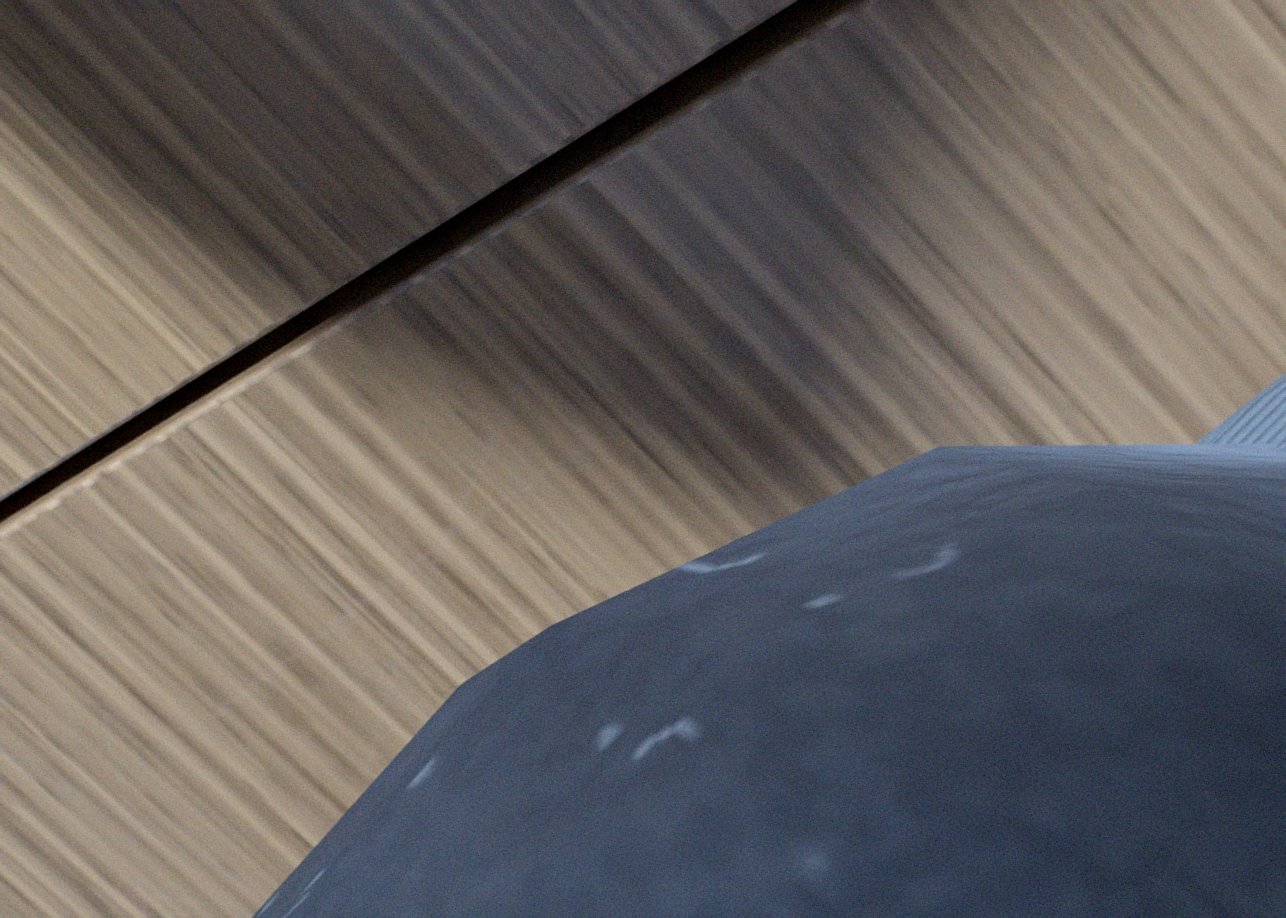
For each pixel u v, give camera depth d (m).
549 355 0.280
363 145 0.272
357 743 0.317
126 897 0.342
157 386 0.295
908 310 0.266
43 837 0.340
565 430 0.284
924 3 0.248
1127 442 0.268
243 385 0.292
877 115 0.255
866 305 0.267
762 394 0.276
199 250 0.284
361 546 0.300
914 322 0.266
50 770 0.333
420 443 0.290
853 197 0.261
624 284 0.273
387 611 0.305
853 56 0.252
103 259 0.288
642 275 0.272
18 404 0.302
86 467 0.308
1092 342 0.263
